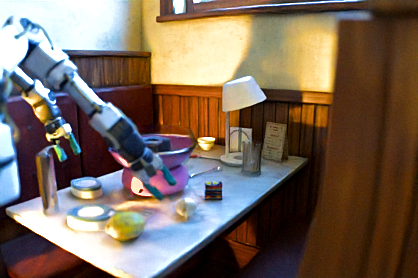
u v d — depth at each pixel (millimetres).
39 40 699
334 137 375
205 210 984
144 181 843
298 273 431
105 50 1666
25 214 923
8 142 512
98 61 1663
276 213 1716
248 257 1845
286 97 1556
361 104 351
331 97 369
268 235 1767
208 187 1047
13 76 923
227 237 1918
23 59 705
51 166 905
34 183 1377
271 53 1578
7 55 582
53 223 877
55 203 928
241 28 1637
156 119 2048
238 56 1676
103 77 1705
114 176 1281
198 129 1891
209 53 1764
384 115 342
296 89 1545
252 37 1615
